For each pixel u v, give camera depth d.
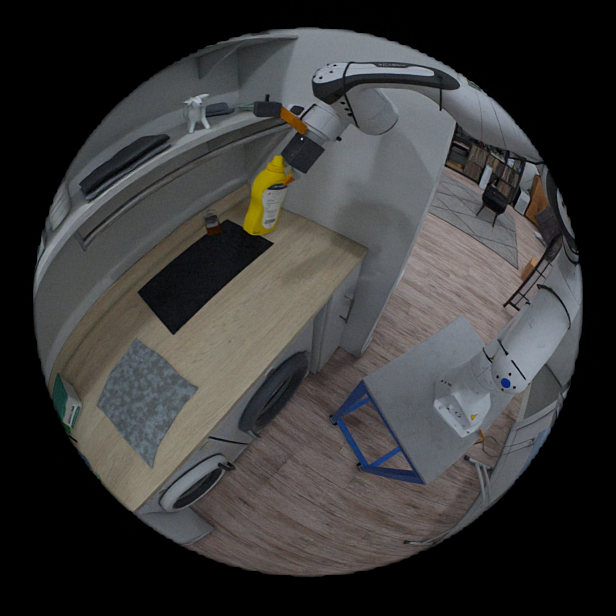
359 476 1.204
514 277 2.149
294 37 0.374
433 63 0.275
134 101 0.373
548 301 0.250
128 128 0.451
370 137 0.608
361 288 1.137
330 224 0.979
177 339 0.703
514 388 0.294
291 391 1.222
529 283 1.555
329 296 0.820
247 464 1.235
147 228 0.772
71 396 0.468
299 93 0.602
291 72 0.540
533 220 2.931
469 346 0.712
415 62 0.316
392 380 0.656
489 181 3.371
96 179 0.327
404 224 0.762
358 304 1.236
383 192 0.726
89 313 0.664
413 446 0.546
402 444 0.553
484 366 0.446
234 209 1.070
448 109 0.213
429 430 0.568
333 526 1.005
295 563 0.789
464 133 3.144
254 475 1.197
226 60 0.515
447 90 0.177
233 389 0.628
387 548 0.840
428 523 0.930
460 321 0.766
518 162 2.643
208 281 0.826
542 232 1.150
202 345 0.696
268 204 0.522
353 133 0.629
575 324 0.989
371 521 1.012
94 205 0.339
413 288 1.995
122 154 0.423
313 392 1.513
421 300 1.928
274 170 0.474
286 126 0.693
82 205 0.343
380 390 0.641
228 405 0.602
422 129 0.492
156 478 0.452
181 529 0.650
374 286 1.071
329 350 1.441
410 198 0.680
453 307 1.896
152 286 0.811
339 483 1.182
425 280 2.050
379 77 0.220
